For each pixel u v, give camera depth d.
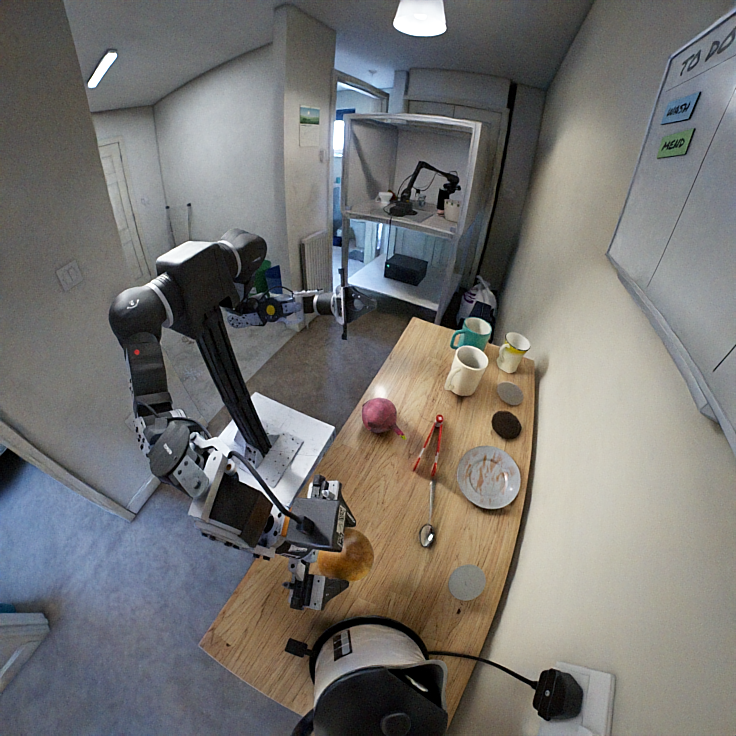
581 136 0.556
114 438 0.872
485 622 0.290
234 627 0.262
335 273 3.000
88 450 0.728
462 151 1.887
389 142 2.013
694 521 0.096
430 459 0.532
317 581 0.233
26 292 0.380
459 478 0.486
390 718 0.089
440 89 1.594
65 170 0.350
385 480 0.496
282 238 1.677
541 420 0.601
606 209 0.412
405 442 0.559
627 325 0.310
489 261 2.706
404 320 2.415
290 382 1.833
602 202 0.433
